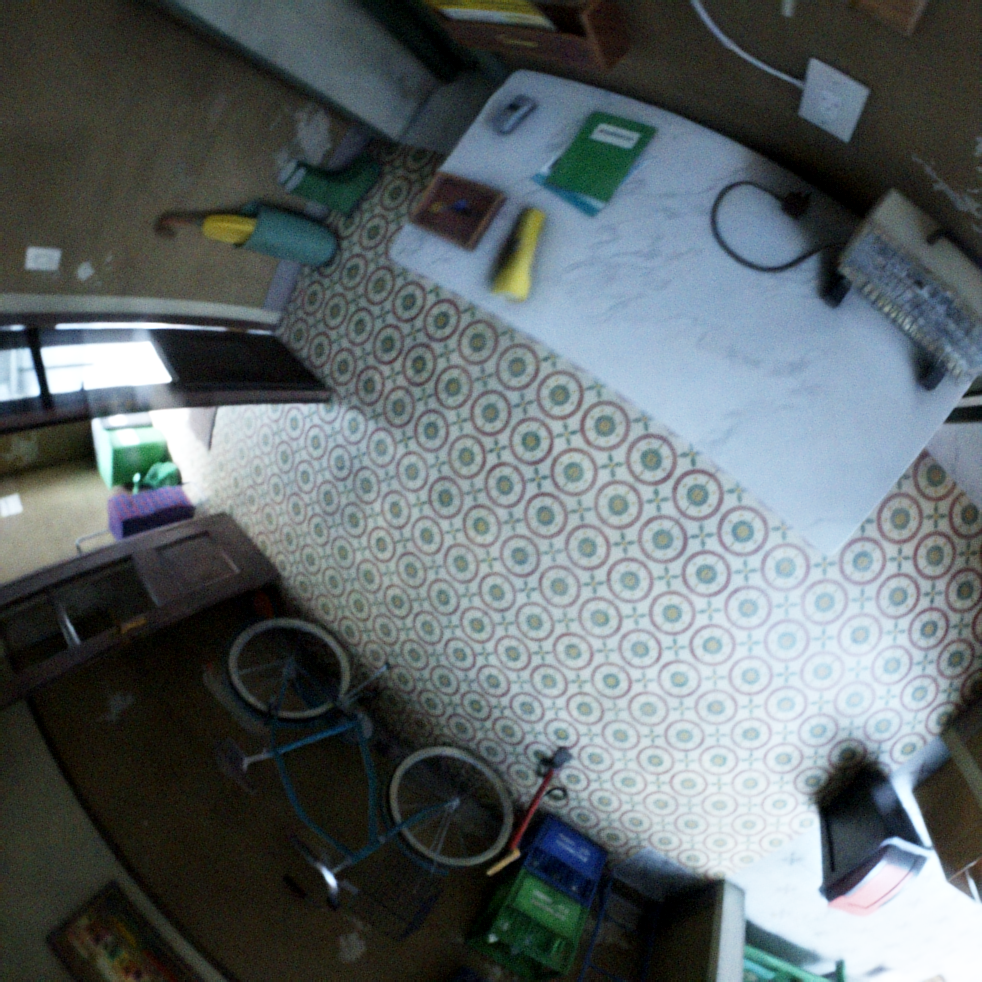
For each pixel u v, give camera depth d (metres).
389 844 1.802
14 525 1.195
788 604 1.458
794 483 0.614
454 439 1.590
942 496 1.172
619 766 1.914
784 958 2.186
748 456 0.620
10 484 1.248
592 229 0.552
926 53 0.125
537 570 1.685
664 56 0.313
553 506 1.577
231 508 2.128
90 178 0.407
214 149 0.689
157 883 0.970
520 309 0.629
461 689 2.016
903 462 0.551
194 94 0.465
